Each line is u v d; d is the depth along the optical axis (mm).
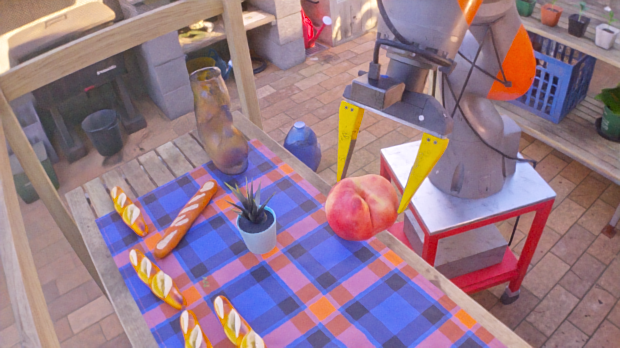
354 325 786
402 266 873
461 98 1121
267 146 1202
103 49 1086
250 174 1120
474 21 913
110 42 1089
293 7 2847
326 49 3265
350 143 589
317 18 3257
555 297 1589
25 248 587
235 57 1332
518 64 966
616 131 1755
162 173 1156
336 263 894
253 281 878
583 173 2073
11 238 541
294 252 924
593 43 1525
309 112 2663
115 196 1058
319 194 1046
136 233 1000
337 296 836
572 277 1645
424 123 518
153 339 794
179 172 1153
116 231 1010
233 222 1002
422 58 488
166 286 844
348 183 573
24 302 461
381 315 796
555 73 1776
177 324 815
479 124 1139
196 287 876
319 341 769
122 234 1001
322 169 2266
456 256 1401
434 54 463
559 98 1815
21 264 520
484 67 1004
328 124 2550
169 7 1140
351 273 872
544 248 1769
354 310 810
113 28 1075
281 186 1077
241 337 748
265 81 2985
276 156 1164
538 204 1223
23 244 587
